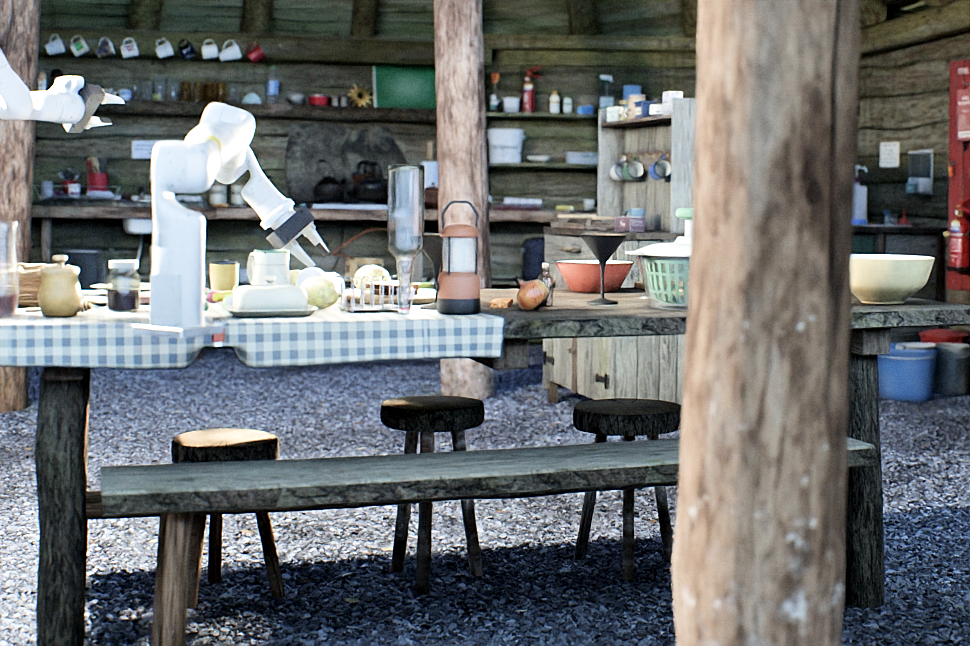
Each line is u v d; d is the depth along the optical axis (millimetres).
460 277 2850
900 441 5484
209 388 6609
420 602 3236
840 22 1682
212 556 3298
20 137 5714
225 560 3525
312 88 8534
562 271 3591
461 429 3333
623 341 5626
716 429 1698
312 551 3661
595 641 2981
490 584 3407
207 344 2569
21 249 5728
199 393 6425
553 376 6294
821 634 1684
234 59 8240
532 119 8937
